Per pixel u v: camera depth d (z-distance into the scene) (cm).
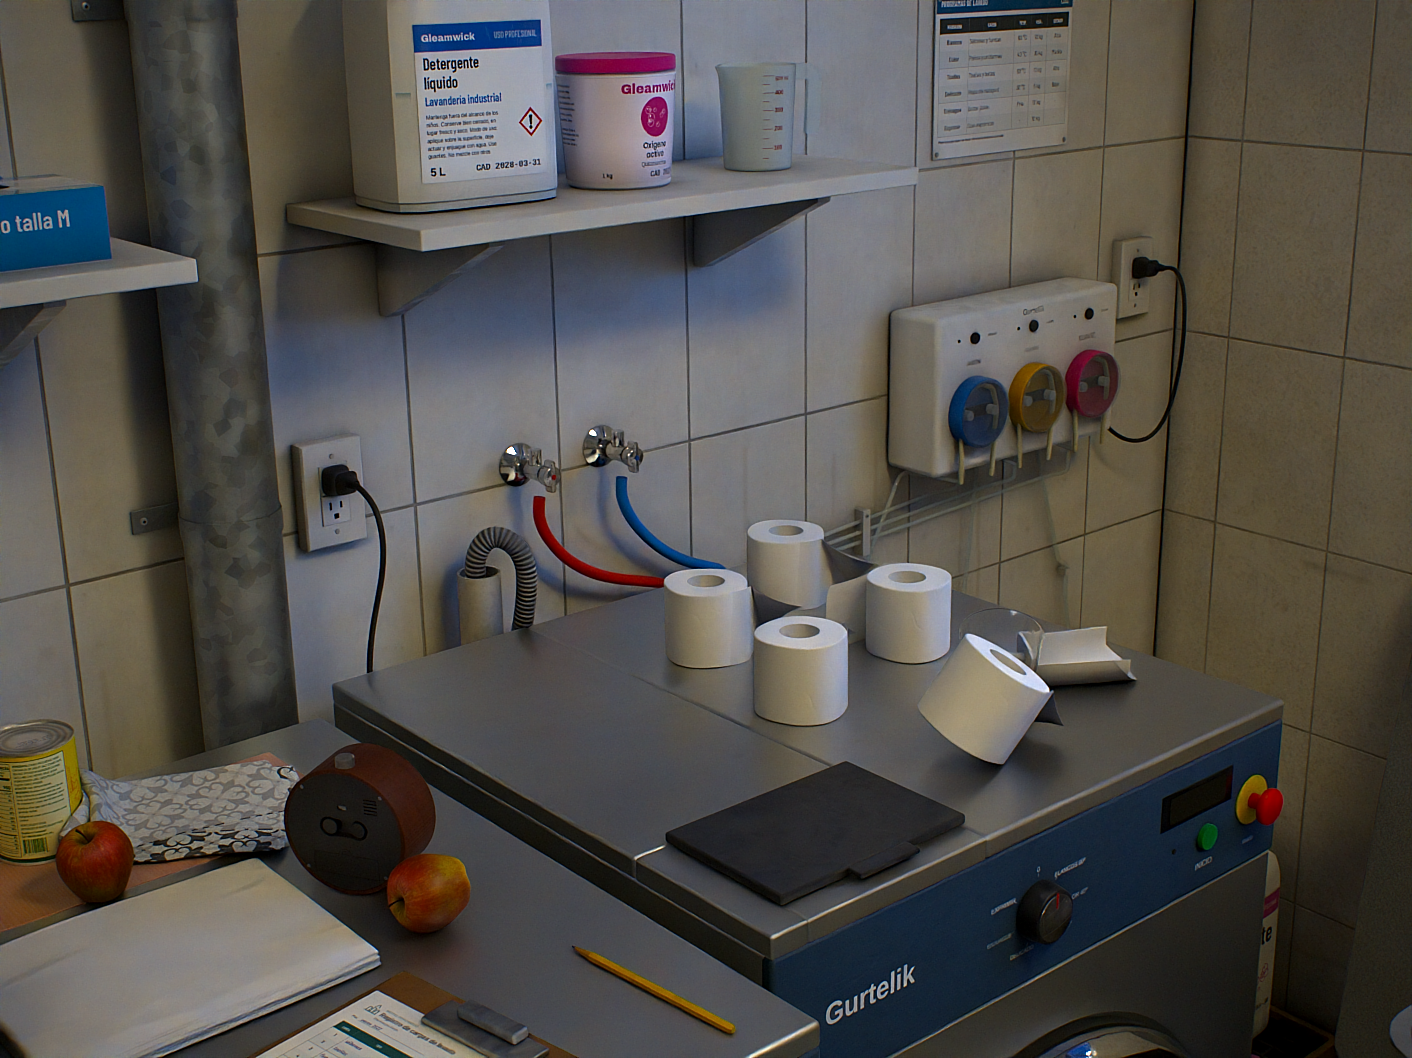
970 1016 163.2
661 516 230.8
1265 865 191.4
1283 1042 294.3
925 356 244.8
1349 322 268.3
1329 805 288.3
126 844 149.1
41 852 155.8
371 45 175.3
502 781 170.6
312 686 203.2
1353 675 280.1
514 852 157.0
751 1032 130.6
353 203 187.2
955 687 168.6
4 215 149.2
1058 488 282.0
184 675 192.7
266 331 190.1
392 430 202.5
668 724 182.2
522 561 206.9
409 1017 132.4
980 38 248.3
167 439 185.6
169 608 189.9
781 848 154.7
